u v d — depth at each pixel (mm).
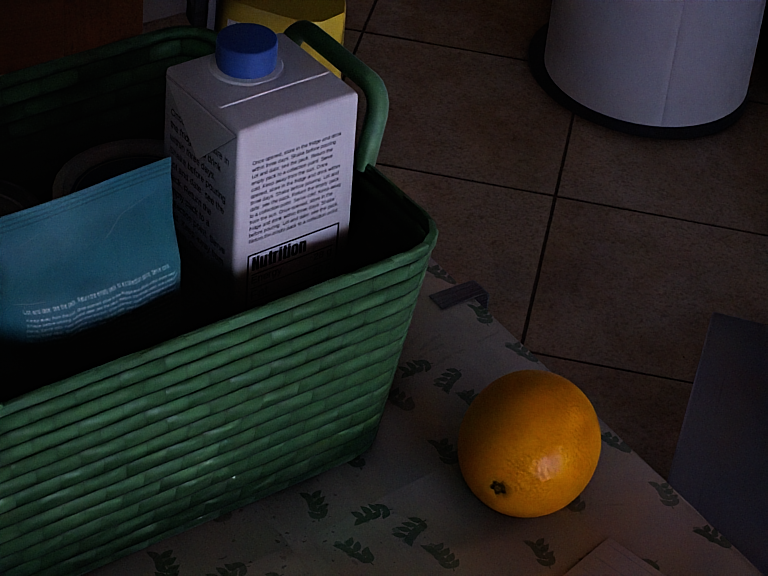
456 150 2707
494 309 2437
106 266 950
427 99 2804
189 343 934
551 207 2621
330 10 1180
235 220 971
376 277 993
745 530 1289
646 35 2682
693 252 2565
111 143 1137
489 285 2474
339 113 975
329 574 1024
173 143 999
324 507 1063
